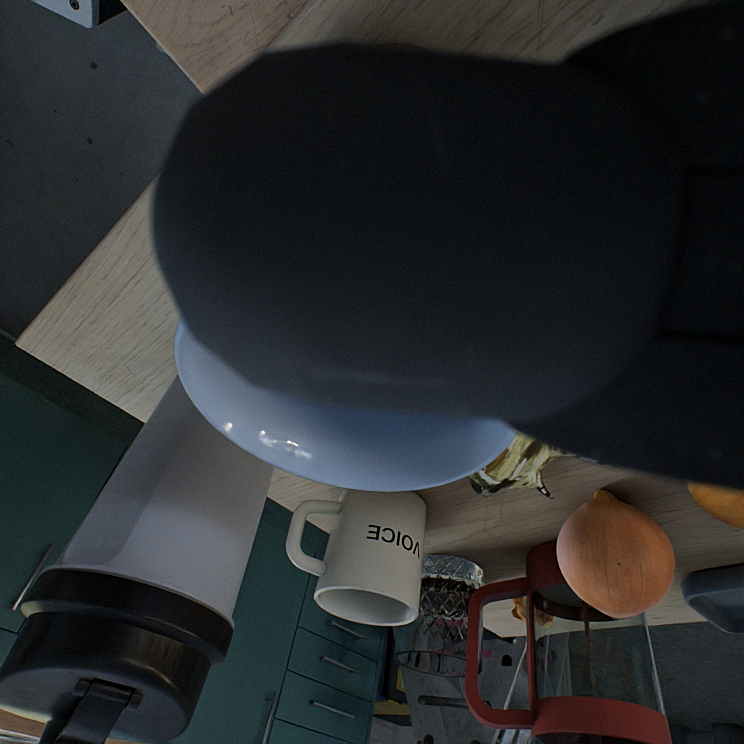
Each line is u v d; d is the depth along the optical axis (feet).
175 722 0.768
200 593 0.789
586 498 1.336
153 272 0.981
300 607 6.279
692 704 11.123
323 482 0.639
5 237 4.197
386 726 8.974
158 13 1.498
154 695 0.722
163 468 0.873
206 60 1.574
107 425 5.542
